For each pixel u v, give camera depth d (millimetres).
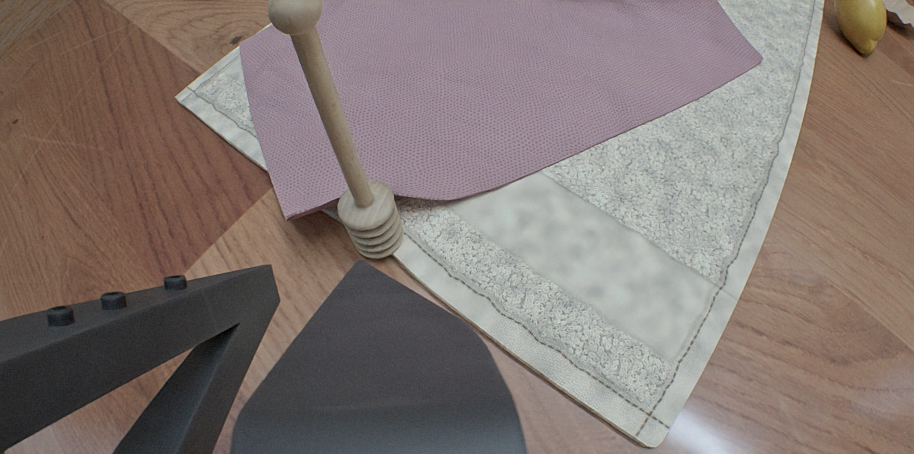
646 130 207
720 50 238
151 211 195
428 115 211
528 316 163
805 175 199
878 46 272
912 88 247
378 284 71
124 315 52
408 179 191
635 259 173
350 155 131
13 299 169
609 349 156
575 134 204
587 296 166
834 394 144
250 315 89
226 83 233
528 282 170
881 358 149
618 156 199
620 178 192
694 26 243
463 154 199
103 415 144
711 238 177
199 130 220
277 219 190
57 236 189
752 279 172
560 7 256
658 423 142
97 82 255
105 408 146
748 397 147
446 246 178
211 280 79
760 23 262
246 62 234
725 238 177
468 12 254
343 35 243
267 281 97
